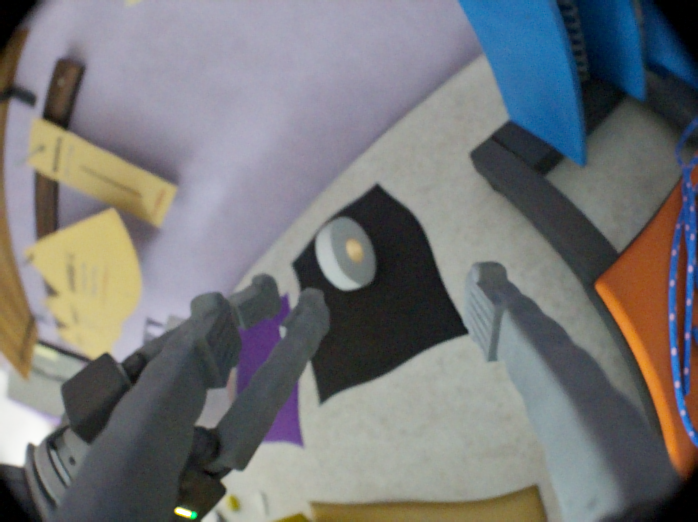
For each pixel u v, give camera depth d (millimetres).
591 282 69
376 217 306
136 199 289
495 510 104
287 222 469
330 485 209
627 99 103
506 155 169
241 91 265
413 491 156
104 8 81
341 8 206
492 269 94
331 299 311
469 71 274
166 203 317
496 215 201
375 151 356
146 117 235
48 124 130
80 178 216
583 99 119
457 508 124
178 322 450
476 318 93
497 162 174
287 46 235
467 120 254
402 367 217
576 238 117
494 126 225
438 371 192
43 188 191
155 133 258
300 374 134
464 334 189
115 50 140
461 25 237
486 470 129
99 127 205
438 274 225
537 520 77
